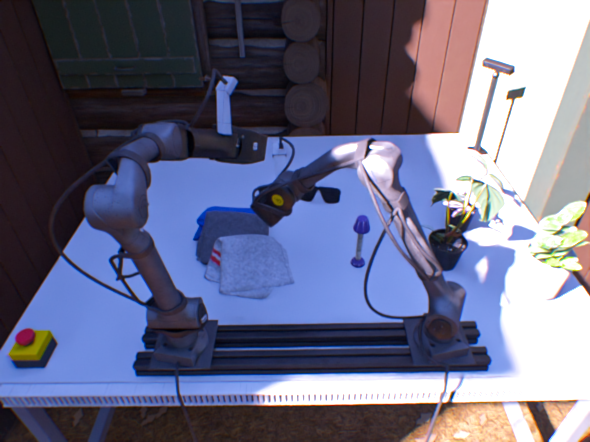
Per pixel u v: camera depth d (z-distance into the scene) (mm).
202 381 953
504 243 1299
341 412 1706
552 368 960
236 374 958
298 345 1012
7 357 1008
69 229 2096
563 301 1114
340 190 1460
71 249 1312
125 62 1912
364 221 1128
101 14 1808
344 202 1482
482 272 1203
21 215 1743
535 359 980
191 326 892
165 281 788
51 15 1813
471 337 997
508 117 1728
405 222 771
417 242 784
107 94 2112
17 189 1719
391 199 781
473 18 1943
